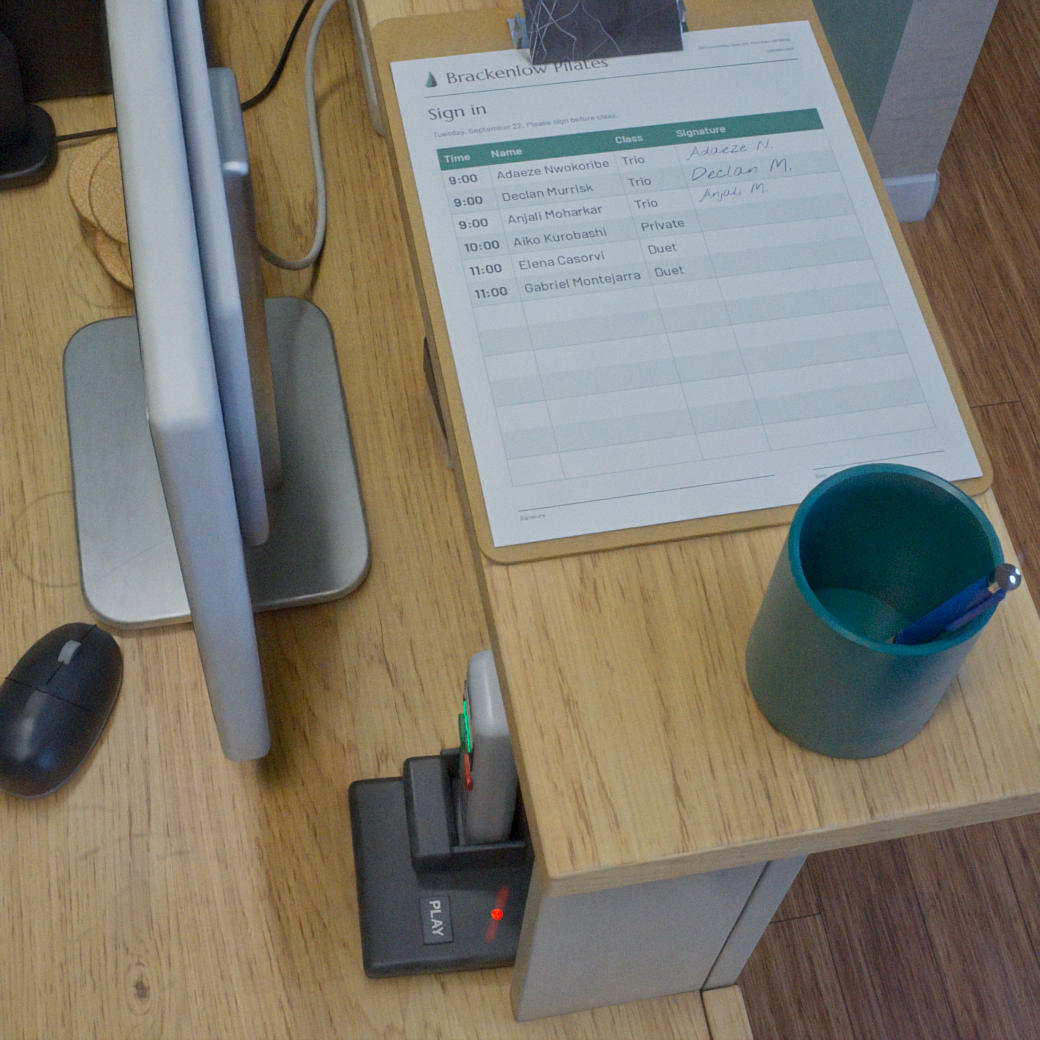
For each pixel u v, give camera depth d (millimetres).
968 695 736
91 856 975
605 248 838
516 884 958
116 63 703
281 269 1179
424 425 1123
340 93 1258
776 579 674
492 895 954
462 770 927
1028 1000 1730
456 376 800
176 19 797
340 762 1009
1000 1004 1727
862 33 1921
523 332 812
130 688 1026
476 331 811
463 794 934
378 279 1178
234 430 793
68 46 1200
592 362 805
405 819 973
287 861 979
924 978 1737
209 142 762
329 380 1121
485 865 955
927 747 724
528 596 750
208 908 964
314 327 1141
